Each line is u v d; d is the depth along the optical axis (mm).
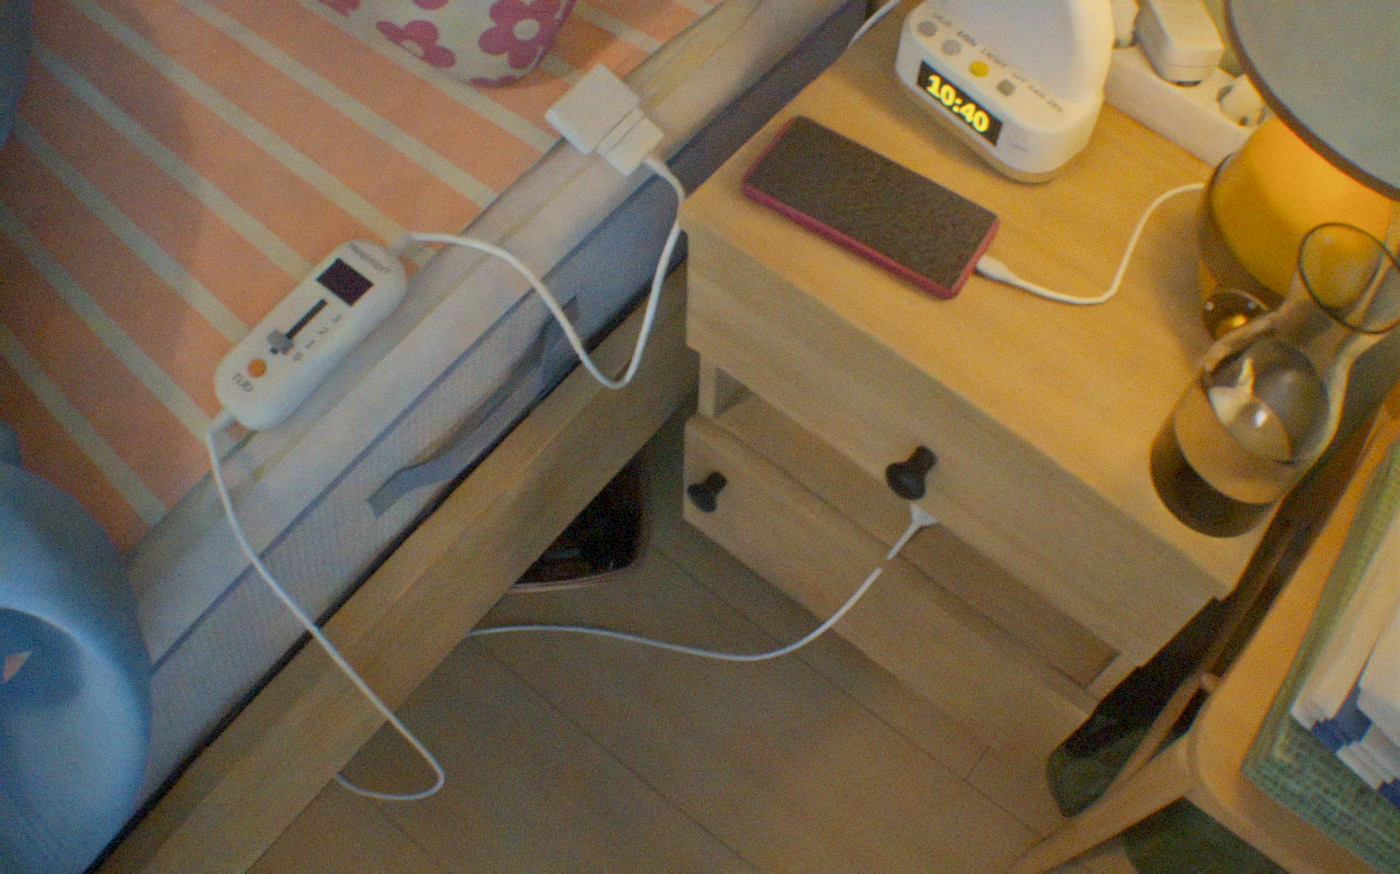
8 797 590
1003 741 1034
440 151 833
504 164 828
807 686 1193
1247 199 645
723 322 847
